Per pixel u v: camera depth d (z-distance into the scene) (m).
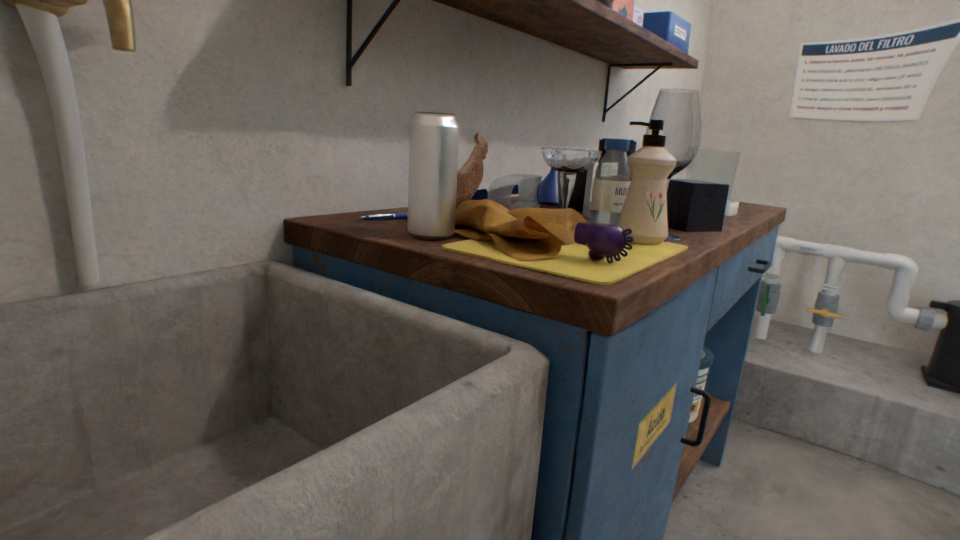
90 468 0.607
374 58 0.880
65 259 0.579
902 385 1.743
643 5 1.707
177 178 0.665
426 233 0.689
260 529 0.269
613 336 0.518
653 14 1.357
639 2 1.678
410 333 0.583
